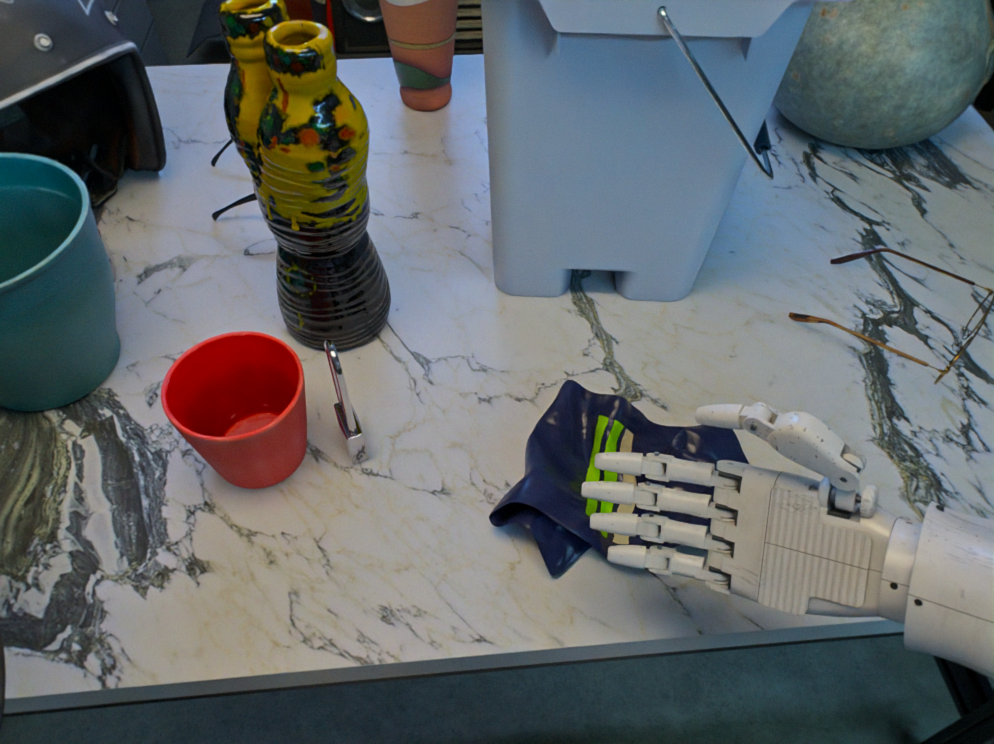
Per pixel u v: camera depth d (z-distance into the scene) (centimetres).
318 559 60.9
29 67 67.8
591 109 61.2
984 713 100.2
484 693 124.0
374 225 86.1
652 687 124.8
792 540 43.6
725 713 122.4
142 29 209.9
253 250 83.3
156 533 62.2
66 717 121.3
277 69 52.8
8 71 67.1
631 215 69.9
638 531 49.2
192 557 60.9
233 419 67.8
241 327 76.3
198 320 76.8
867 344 75.6
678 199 68.2
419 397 71.0
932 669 127.1
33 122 89.6
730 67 57.9
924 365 69.4
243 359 64.5
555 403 66.9
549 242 72.9
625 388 71.9
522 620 57.9
